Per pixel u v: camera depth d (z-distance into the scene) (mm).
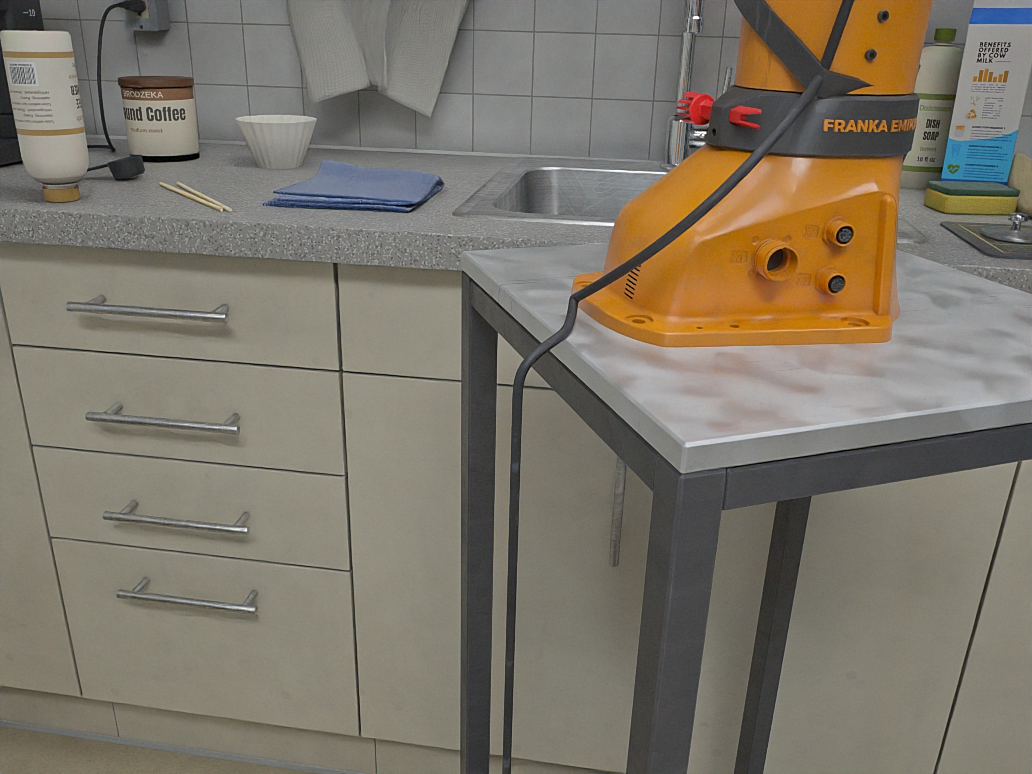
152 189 1145
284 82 1521
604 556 1109
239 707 1301
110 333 1100
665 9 1387
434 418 1074
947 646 1081
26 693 1453
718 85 1416
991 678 1088
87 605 1273
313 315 1048
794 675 1131
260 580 1207
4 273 1091
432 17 1377
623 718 1199
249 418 1114
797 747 1172
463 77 1472
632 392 453
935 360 509
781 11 516
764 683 1005
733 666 1140
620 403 458
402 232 951
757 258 521
